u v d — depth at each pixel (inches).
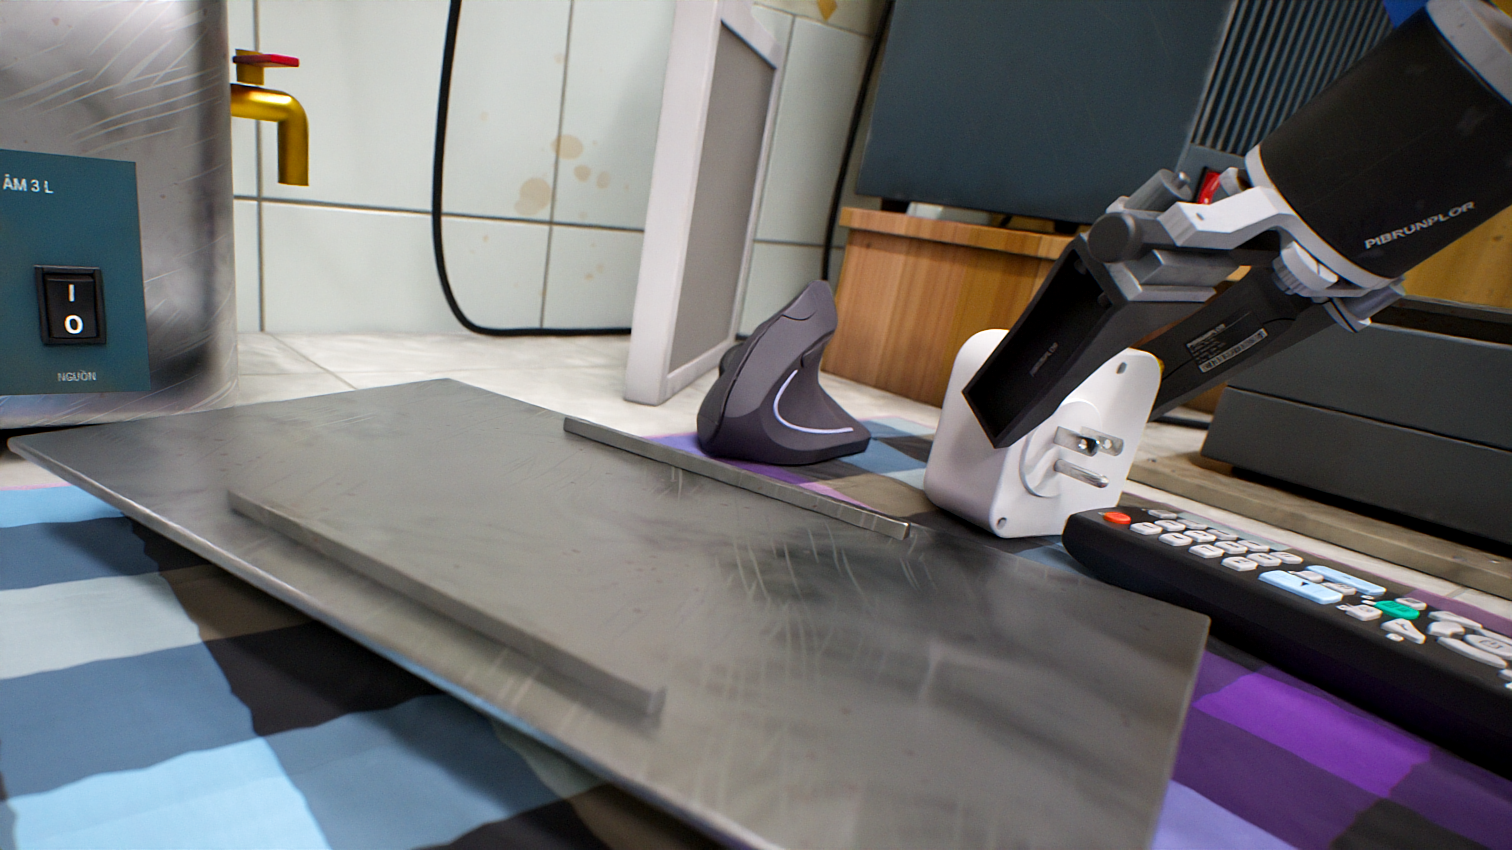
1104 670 7.71
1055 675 7.51
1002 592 9.04
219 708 7.61
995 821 5.60
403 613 7.12
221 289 12.85
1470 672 9.22
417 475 10.07
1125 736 6.74
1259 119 19.34
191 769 6.85
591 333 26.63
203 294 12.61
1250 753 8.90
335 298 22.82
